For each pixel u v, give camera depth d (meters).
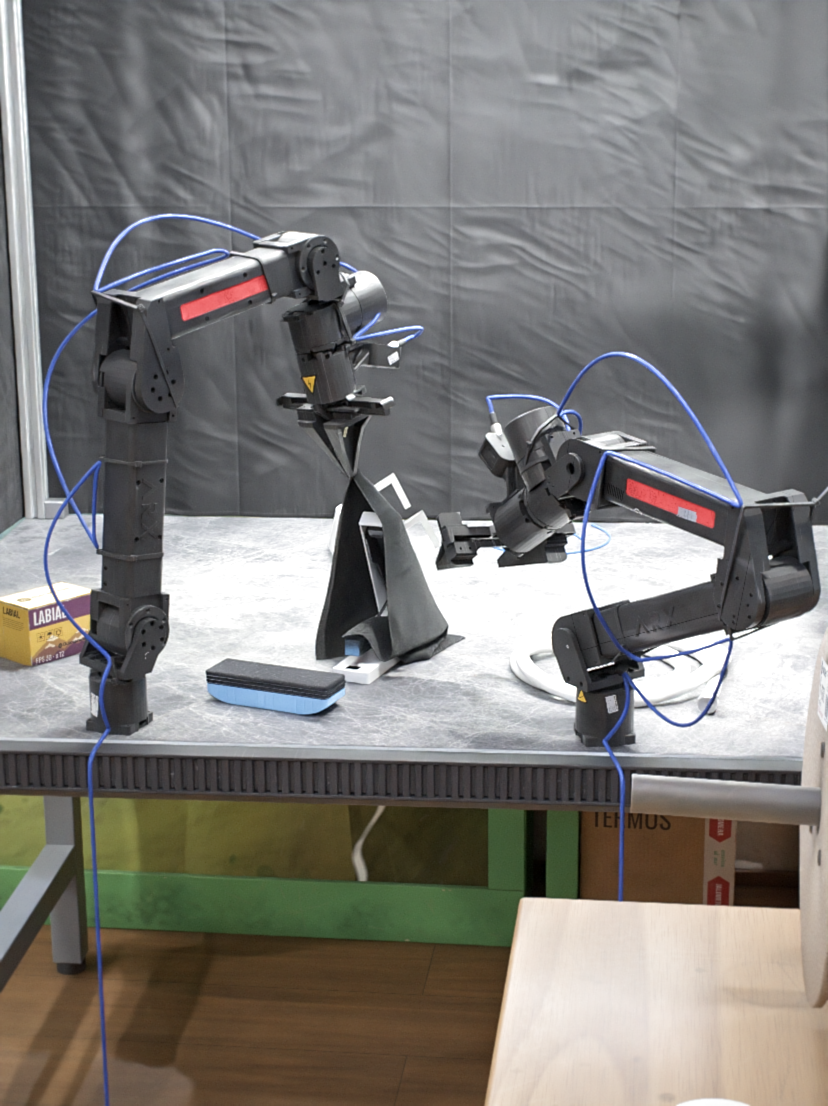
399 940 3.316
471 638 2.452
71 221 2.961
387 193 2.911
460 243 2.915
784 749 2.076
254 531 2.965
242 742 2.108
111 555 2.113
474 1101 2.830
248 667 2.236
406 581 2.331
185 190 2.932
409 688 2.272
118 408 2.104
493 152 2.884
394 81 2.868
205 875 3.335
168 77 2.896
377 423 3.000
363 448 3.013
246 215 2.937
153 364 2.055
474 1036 3.009
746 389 2.932
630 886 3.236
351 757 2.071
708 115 2.841
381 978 3.192
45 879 3.026
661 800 1.153
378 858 3.295
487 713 2.189
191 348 2.991
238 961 3.253
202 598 2.628
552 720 2.166
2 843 3.370
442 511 3.028
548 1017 1.194
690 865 3.219
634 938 1.294
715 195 2.870
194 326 2.104
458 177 2.892
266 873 3.326
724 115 2.841
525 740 2.107
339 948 3.295
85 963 3.229
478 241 2.914
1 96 2.887
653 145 2.856
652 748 2.082
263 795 2.085
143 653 2.117
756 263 2.885
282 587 2.675
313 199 2.919
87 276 2.983
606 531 2.936
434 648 2.390
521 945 1.286
